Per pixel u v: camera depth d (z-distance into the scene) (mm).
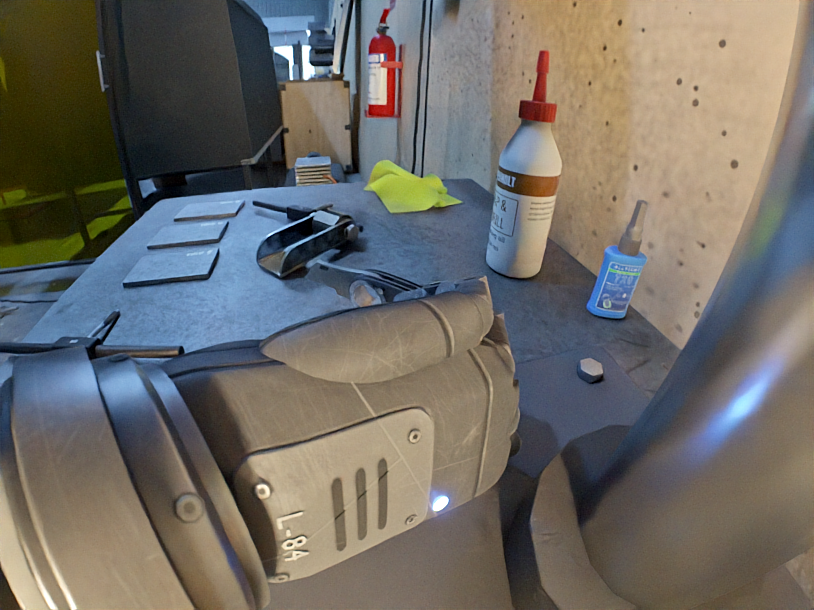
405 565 103
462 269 364
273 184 2833
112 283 313
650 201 307
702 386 52
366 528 60
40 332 233
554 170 295
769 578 73
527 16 456
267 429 53
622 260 262
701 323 61
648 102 288
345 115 3006
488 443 82
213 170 2646
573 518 89
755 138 190
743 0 167
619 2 288
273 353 63
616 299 280
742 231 52
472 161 737
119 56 1242
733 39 186
